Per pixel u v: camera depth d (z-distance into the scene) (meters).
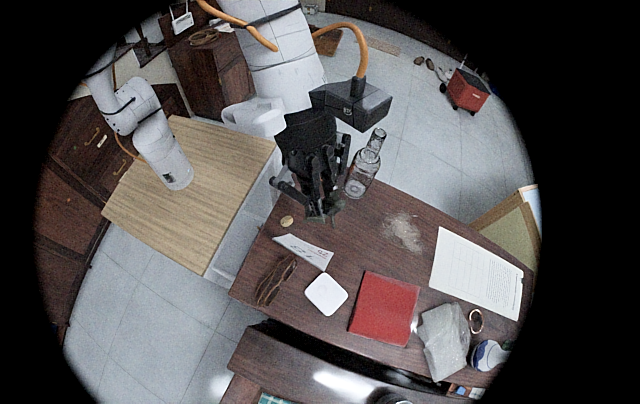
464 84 1.538
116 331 1.194
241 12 0.135
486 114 1.901
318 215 0.343
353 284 0.519
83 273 1.292
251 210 1.464
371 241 0.553
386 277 0.519
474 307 0.485
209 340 1.202
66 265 1.086
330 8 2.608
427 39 2.339
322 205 0.332
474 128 1.781
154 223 0.579
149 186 0.619
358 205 0.586
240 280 0.526
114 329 1.197
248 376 0.469
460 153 1.646
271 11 0.136
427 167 1.580
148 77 1.149
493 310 0.475
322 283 0.506
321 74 0.196
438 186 1.523
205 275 0.556
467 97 1.634
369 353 0.465
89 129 0.942
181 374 1.126
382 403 0.411
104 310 1.237
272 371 0.474
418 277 0.520
